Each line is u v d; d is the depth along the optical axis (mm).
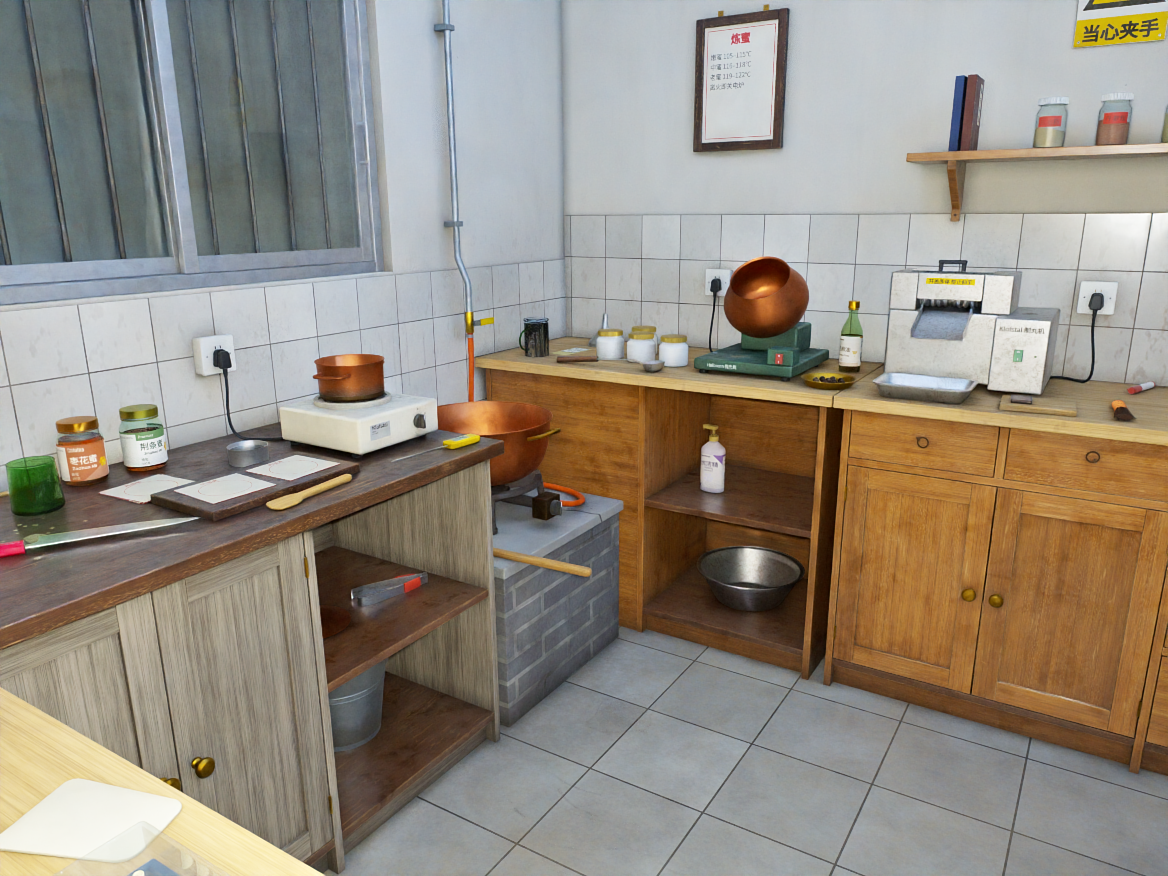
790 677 2462
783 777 2030
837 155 2578
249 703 1503
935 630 2223
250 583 1470
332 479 1650
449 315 2669
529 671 2279
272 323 2114
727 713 2289
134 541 1384
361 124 2312
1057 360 2382
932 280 2237
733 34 2648
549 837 1842
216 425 2019
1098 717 2050
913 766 2066
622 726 2235
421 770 1929
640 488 2604
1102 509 1943
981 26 2303
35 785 718
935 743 2154
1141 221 2207
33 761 749
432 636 2207
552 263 3109
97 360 1762
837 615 2352
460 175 2635
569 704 2337
